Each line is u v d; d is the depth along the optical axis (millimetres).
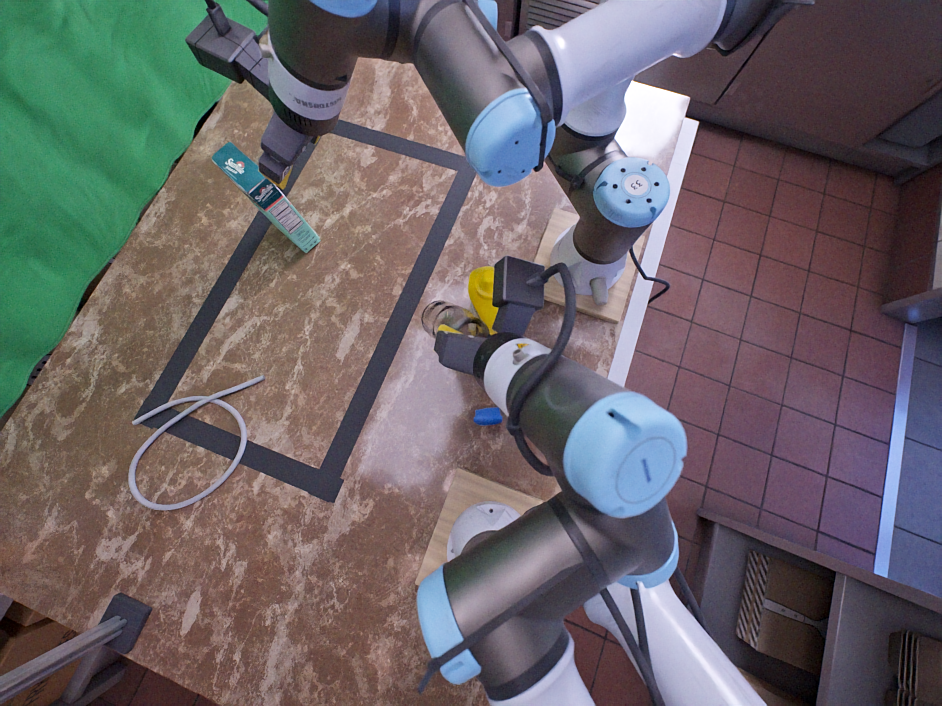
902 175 1513
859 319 1403
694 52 260
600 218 448
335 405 591
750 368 1364
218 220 676
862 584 754
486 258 649
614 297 610
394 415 585
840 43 1176
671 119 713
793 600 1006
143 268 655
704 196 1545
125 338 624
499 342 291
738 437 1306
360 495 557
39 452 581
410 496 556
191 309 635
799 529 1231
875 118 1327
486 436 575
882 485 1260
